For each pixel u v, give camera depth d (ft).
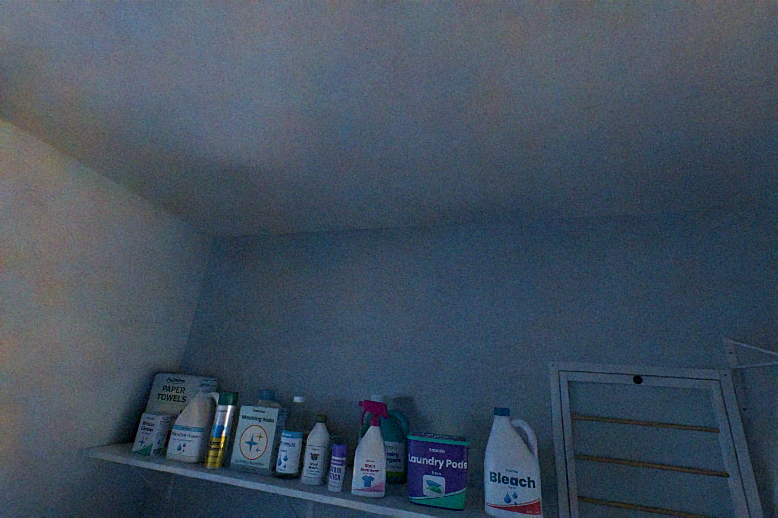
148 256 5.126
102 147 3.964
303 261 5.630
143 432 4.290
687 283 4.025
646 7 2.124
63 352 4.089
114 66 2.863
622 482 3.577
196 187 4.672
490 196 4.311
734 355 3.674
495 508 3.050
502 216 4.774
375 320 4.945
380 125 3.276
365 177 4.127
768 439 3.394
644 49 2.376
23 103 3.371
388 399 4.268
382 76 2.751
